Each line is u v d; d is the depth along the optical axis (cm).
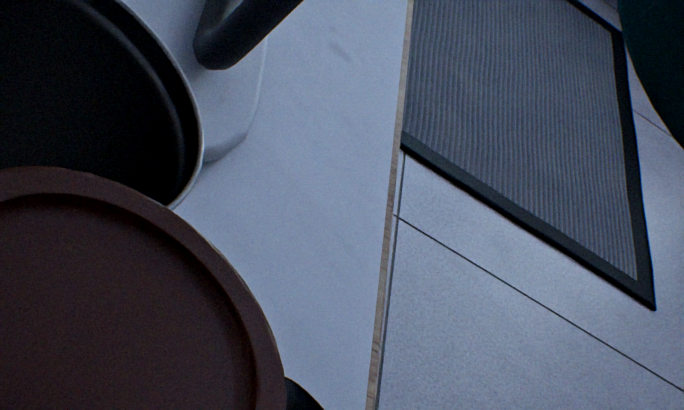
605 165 252.2
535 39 269.1
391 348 178.3
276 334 53.8
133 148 44.5
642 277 233.0
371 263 60.8
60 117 46.4
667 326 228.8
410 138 214.5
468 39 250.3
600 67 280.6
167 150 42.7
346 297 58.1
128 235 31.1
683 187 269.5
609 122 265.7
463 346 188.6
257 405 29.7
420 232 200.3
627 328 220.0
